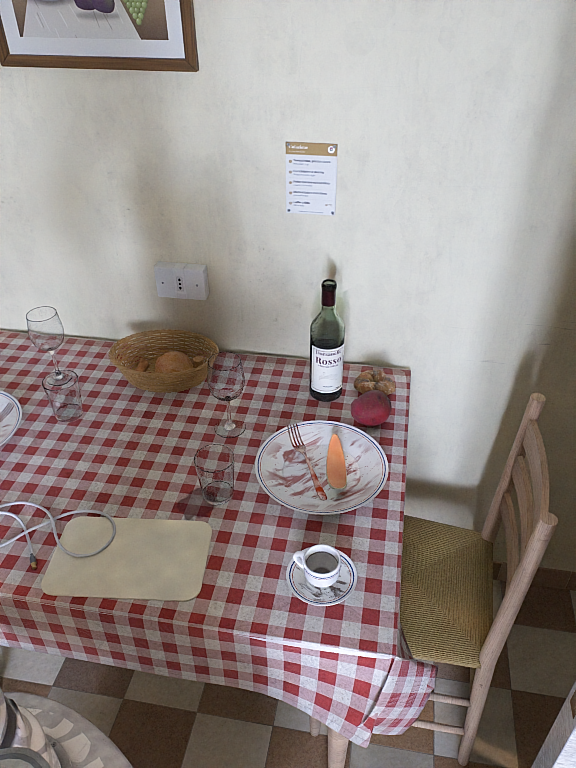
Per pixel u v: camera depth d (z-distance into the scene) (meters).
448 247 1.354
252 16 1.157
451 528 1.547
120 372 1.537
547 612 1.871
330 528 1.153
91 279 1.564
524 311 1.411
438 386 1.573
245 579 1.069
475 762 1.552
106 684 1.713
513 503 1.764
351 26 1.138
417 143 1.238
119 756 0.781
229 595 1.045
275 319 1.540
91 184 1.412
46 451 1.321
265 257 1.444
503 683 1.704
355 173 1.294
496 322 1.440
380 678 0.974
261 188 1.348
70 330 1.673
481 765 1.545
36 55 1.250
